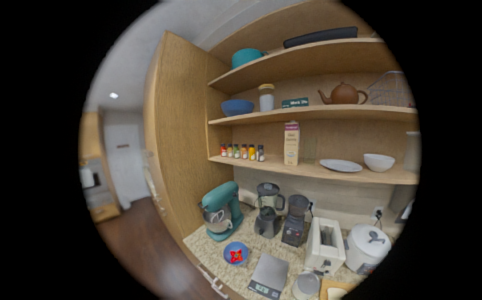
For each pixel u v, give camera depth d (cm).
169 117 48.3
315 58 36.9
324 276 27.5
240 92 83.1
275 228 59.0
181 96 52.6
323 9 23.5
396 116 22.6
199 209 67.6
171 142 50.6
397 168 26.5
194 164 64.5
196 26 45.1
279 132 70.9
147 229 119.8
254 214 83.1
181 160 56.4
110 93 79.7
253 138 83.2
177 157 54.2
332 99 37.4
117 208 119.5
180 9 29.1
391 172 24.9
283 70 50.8
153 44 47.4
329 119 52.5
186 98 55.7
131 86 89.3
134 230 107.0
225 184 72.5
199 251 46.9
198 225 65.8
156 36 41.6
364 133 42.3
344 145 49.8
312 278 24.0
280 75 56.4
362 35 27.8
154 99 39.9
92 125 82.4
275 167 47.2
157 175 55.9
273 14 32.7
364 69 32.9
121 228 97.9
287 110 41.1
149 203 191.2
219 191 62.6
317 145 58.6
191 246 49.3
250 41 53.8
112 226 91.3
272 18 35.3
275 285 28.2
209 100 69.3
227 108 58.7
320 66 42.1
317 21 31.7
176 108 51.1
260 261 41.6
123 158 170.8
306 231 59.6
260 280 31.3
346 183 51.5
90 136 80.9
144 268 58.5
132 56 48.0
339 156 52.1
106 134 129.9
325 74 48.3
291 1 24.6
